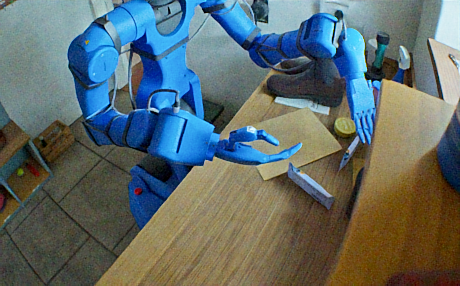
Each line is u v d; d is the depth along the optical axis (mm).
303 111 940
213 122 1940
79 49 594
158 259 620
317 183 729
